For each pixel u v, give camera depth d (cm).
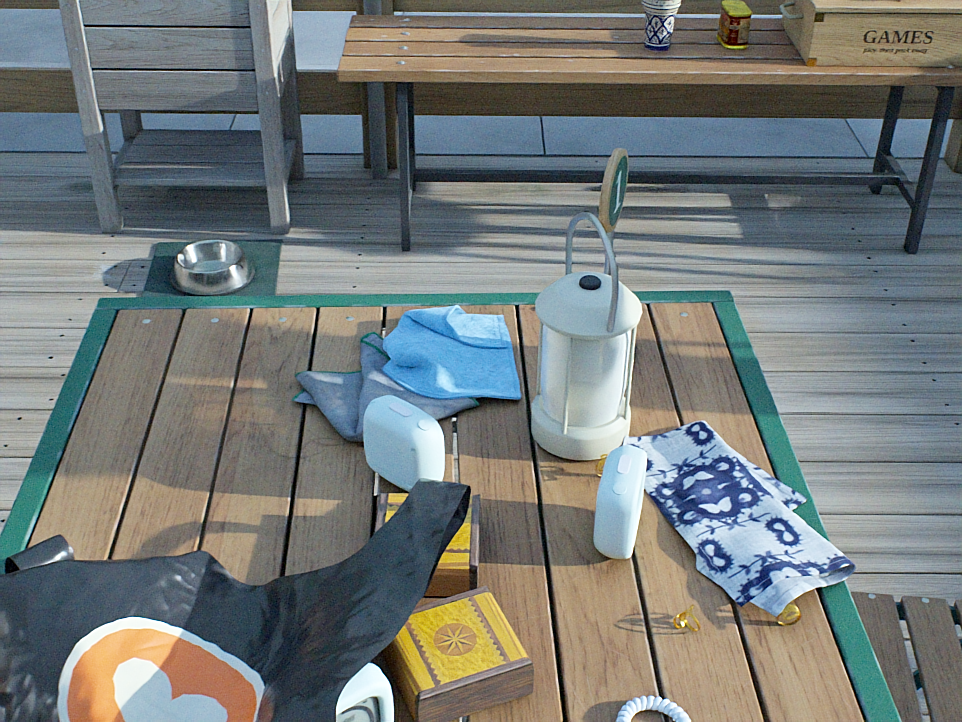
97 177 289.7
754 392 120.0
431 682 85.3
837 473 225.3
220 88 277.5
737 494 105.8
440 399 117.6
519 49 277.2
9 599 88.0
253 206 310.7
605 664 91.4
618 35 285.4
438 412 115.5
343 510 105.3
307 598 91.9
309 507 105.6
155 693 85.7
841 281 282.5
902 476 224.8
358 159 334.1
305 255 290.3
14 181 321.2
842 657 92.5
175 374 121.8
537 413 111.8
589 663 91.4
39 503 105.6
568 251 108.2
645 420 116.3
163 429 114.4
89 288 276.9
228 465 110.2
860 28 265.5
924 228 304.3
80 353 124.5
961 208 313.9
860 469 226.3
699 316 131.6
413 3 306.9
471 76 267.3
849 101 322.1
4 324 264.2
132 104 279.7
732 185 323.0
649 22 273.6
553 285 106.4
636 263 289.0
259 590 96.7
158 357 124.3
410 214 307.9
